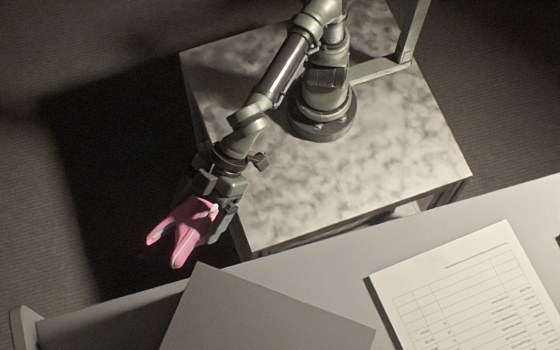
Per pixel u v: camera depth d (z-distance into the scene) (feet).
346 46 5.044
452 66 8.582
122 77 8.480
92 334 3.233
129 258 7.675
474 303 3.282
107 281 7.580
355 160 5.940
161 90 8.422
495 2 8.924
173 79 8.477
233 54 6.299
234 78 6.211
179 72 8.513
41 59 8.558
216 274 2.956
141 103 8.357
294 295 3.307
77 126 8.239
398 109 6.118
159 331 3.241
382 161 5.939
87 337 3.227
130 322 3.254
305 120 5.904
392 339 3.239
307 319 2.892
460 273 3.333
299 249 3.388
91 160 8.086
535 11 8.882
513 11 8.878
